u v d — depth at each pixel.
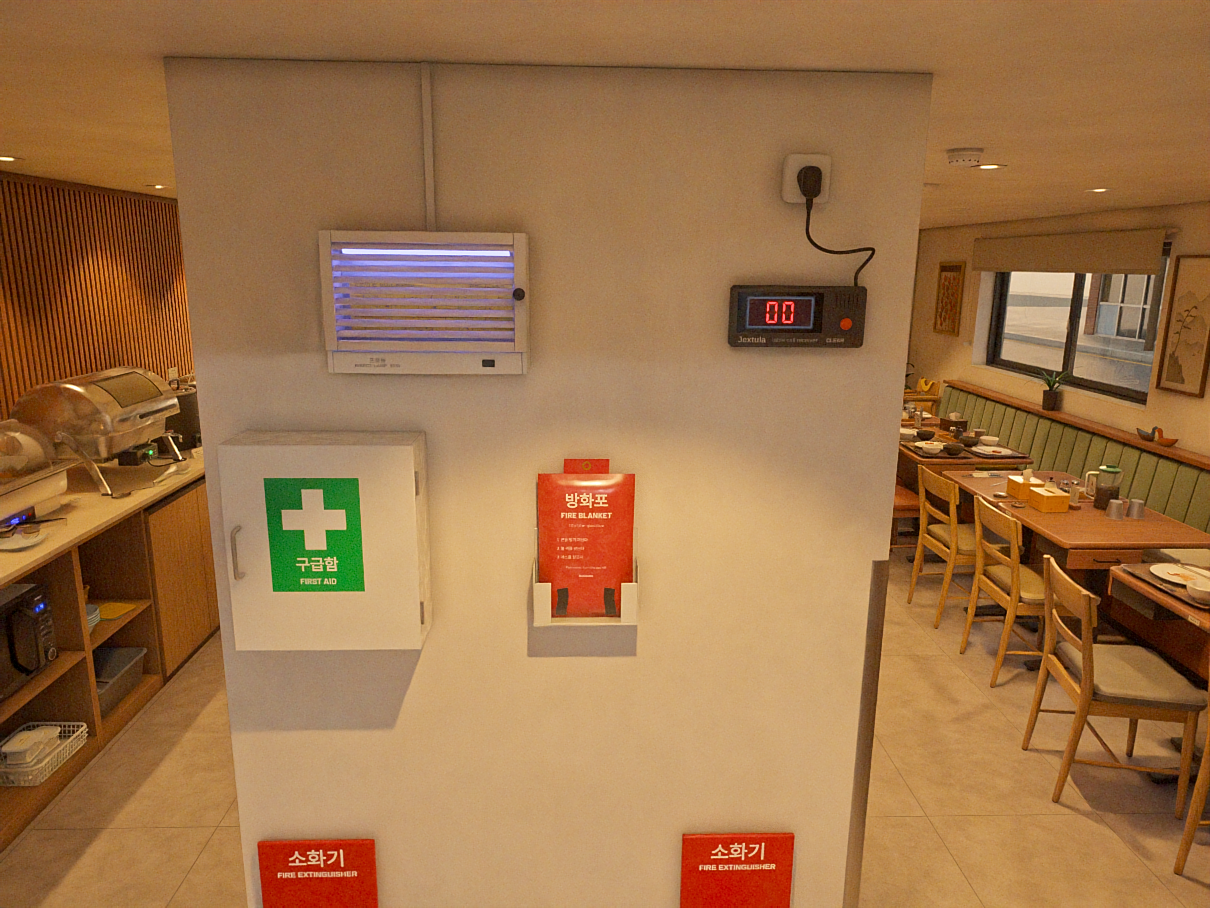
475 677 1.755
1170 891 2.540
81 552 3.496
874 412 1.660
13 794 2.812
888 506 1.705
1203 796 2.547
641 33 1.282
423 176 1.528
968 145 2.421
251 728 1.762
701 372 1.629
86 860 2.614
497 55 1.429
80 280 4.058
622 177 1.542
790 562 1.725
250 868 1.837
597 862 1.868
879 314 1.617
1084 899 2.503
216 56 1.463
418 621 1.577
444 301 1.482
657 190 1.549
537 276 1.576
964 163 2.496
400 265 1.469
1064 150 2.502
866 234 1.582
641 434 1.652
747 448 1.667
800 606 1.747
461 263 1.561
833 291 1.568
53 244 3.854
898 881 2.565
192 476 3.834
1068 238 5.390
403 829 1.830
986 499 4.144
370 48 1.393
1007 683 3.794
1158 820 2.865
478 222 1.550
